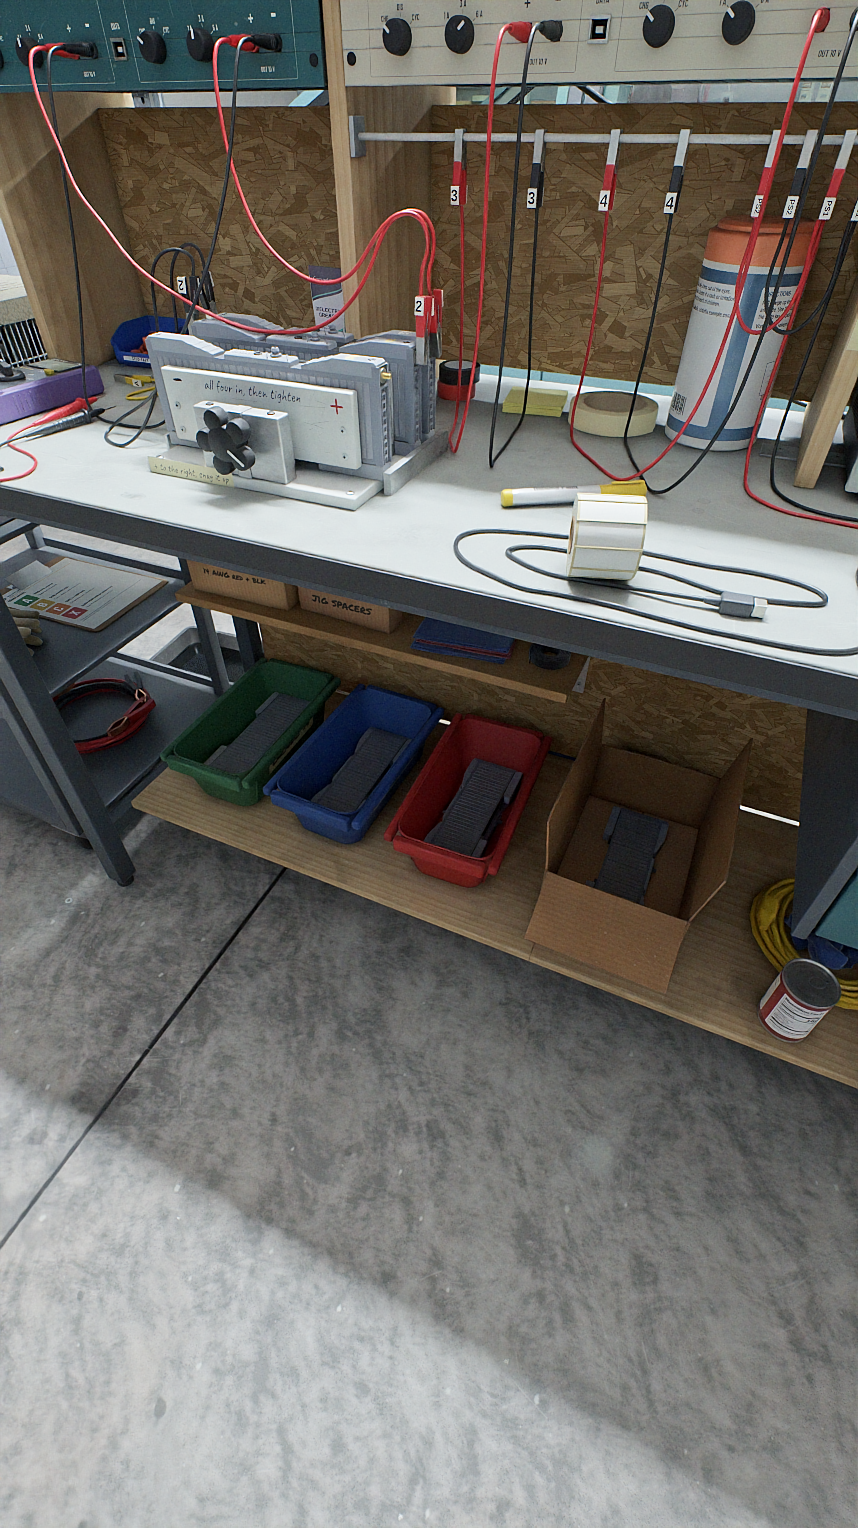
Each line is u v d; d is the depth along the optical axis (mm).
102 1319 900
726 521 643
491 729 1327
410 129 762
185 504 672
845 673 470
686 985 1050
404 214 577
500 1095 1107
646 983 952
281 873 1433
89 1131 1068
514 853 1240
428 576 565
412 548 602
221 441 643
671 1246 958
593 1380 856
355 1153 1045
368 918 1353
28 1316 902
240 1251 954
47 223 922
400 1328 893
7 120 843
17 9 717
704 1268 940
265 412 647
